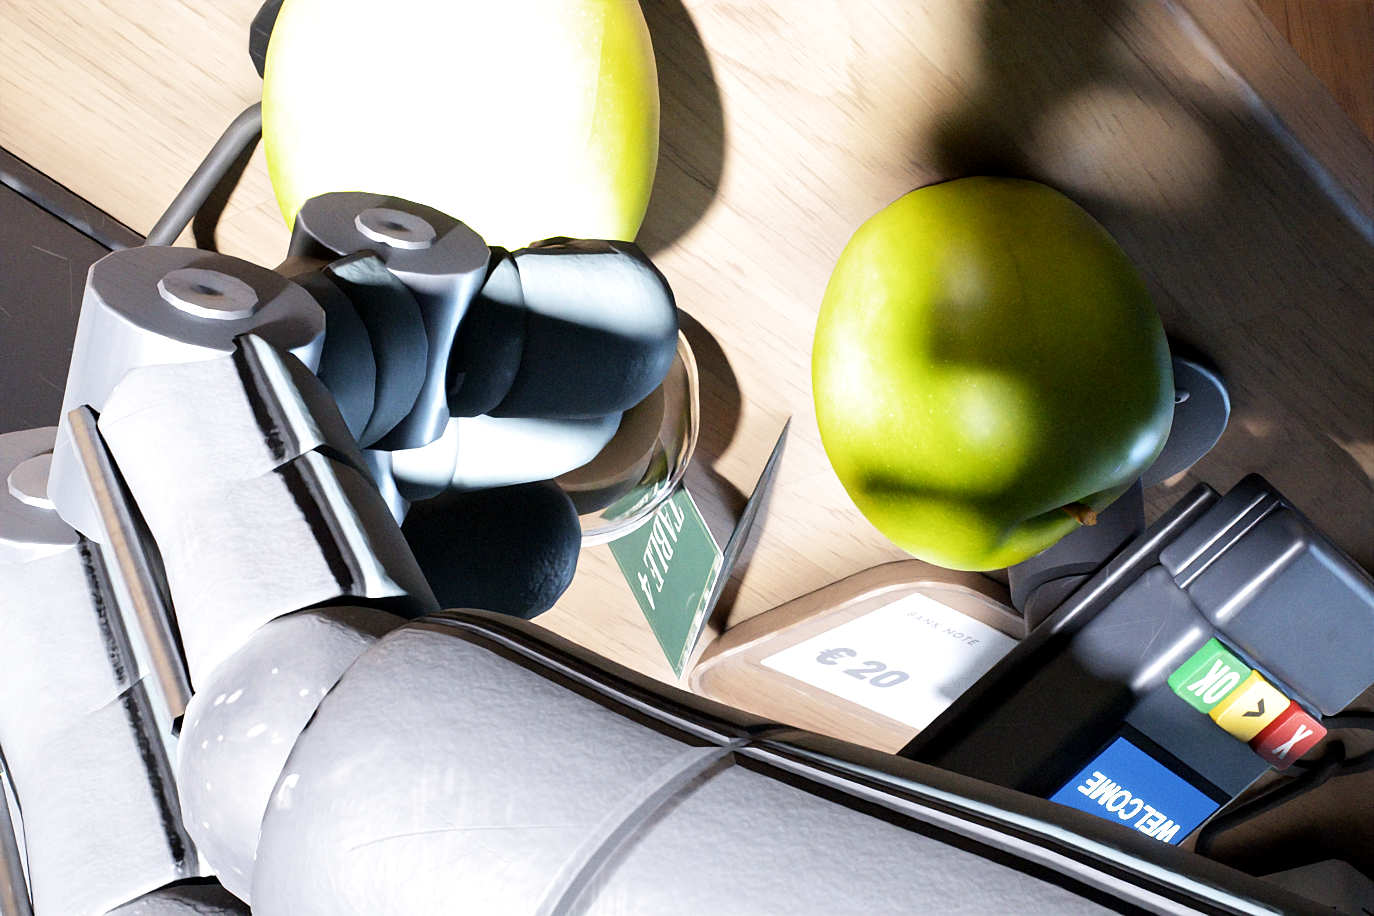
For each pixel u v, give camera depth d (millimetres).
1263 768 796
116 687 188
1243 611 740
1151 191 742
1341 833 1152
